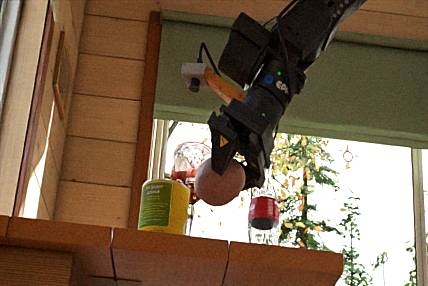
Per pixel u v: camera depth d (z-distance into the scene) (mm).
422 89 3137
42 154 2536
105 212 2873
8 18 2367
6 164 2218
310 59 1085
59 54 2652
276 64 1022
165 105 3021
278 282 1040
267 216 1137
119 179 2927
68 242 975
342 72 3140
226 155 967
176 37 3145
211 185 982
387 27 3277
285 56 1006
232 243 991
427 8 3330
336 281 1015
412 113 3091
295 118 3043
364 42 3183
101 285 1115
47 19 2417
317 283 1029
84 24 3171
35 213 2496
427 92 3133
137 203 2877
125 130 3005
